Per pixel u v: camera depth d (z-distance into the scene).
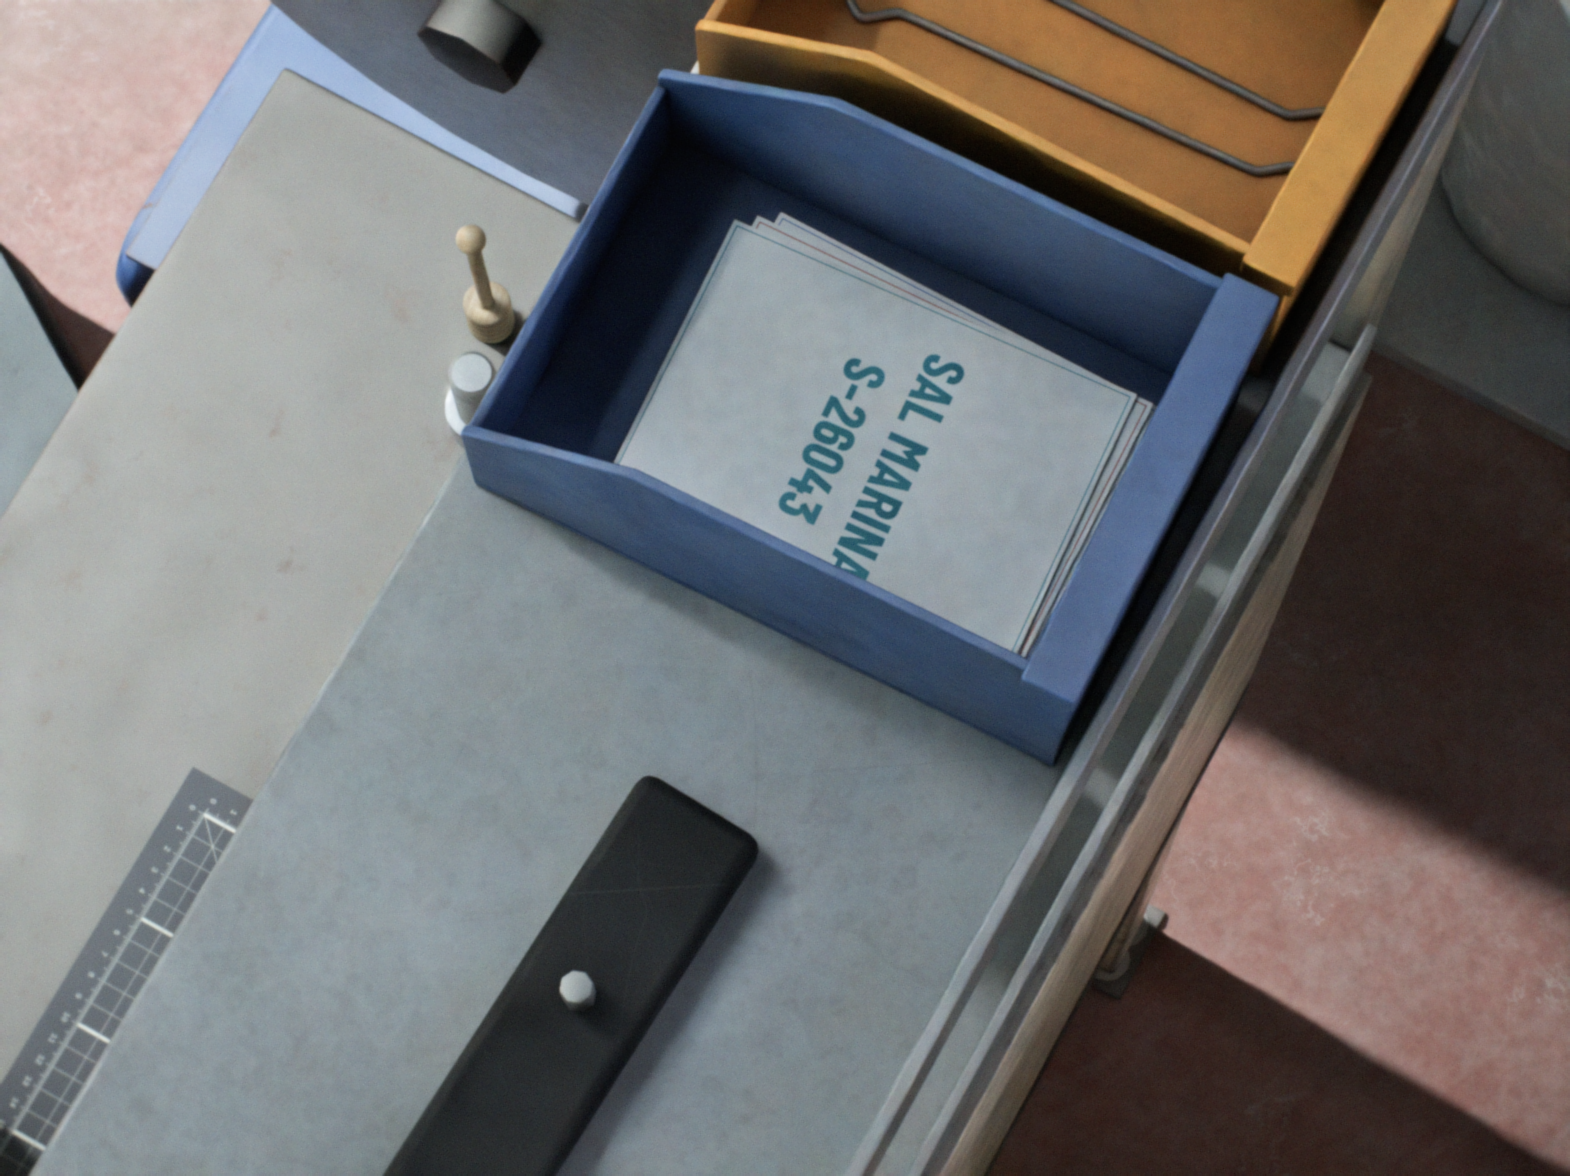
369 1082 0.964
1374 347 2.333
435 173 1.764
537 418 1.004
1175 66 1.029
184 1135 0.961
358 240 1.756
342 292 1.749
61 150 2.572
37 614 1.711
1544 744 2.461
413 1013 0.968
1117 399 1.002
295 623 1.709
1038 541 0.992
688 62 2.029
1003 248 0.981
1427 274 2.332
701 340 1.006
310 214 1.759
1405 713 2.467
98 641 1.708
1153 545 0.921
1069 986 1.485
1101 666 0.976
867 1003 0.968
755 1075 0.964
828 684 0.990
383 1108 0.962
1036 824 0.950
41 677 1.704
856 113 0.950
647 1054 0.965
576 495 0.964
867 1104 0.962
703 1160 0.958
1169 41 1.031
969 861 0.978
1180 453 0.926
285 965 0.972
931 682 0.964
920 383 1.003
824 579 0.924
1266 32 1.031
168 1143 0.960
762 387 1.003
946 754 0.985
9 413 2.210
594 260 1.003
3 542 1.720
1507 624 2.482
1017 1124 2.400
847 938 0.973
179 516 1.723
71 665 1.705
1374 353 2.530
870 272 1.012
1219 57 1.029
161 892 1.675
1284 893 2.437
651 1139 0.960
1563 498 2.503
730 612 0.995
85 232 2.556
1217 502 0.970
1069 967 1.388
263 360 1.741
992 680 0.935
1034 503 0.994
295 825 0.981
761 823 0.980
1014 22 1.032
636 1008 0.955
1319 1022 2.416
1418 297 2.328
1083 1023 2.416
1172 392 0.930
